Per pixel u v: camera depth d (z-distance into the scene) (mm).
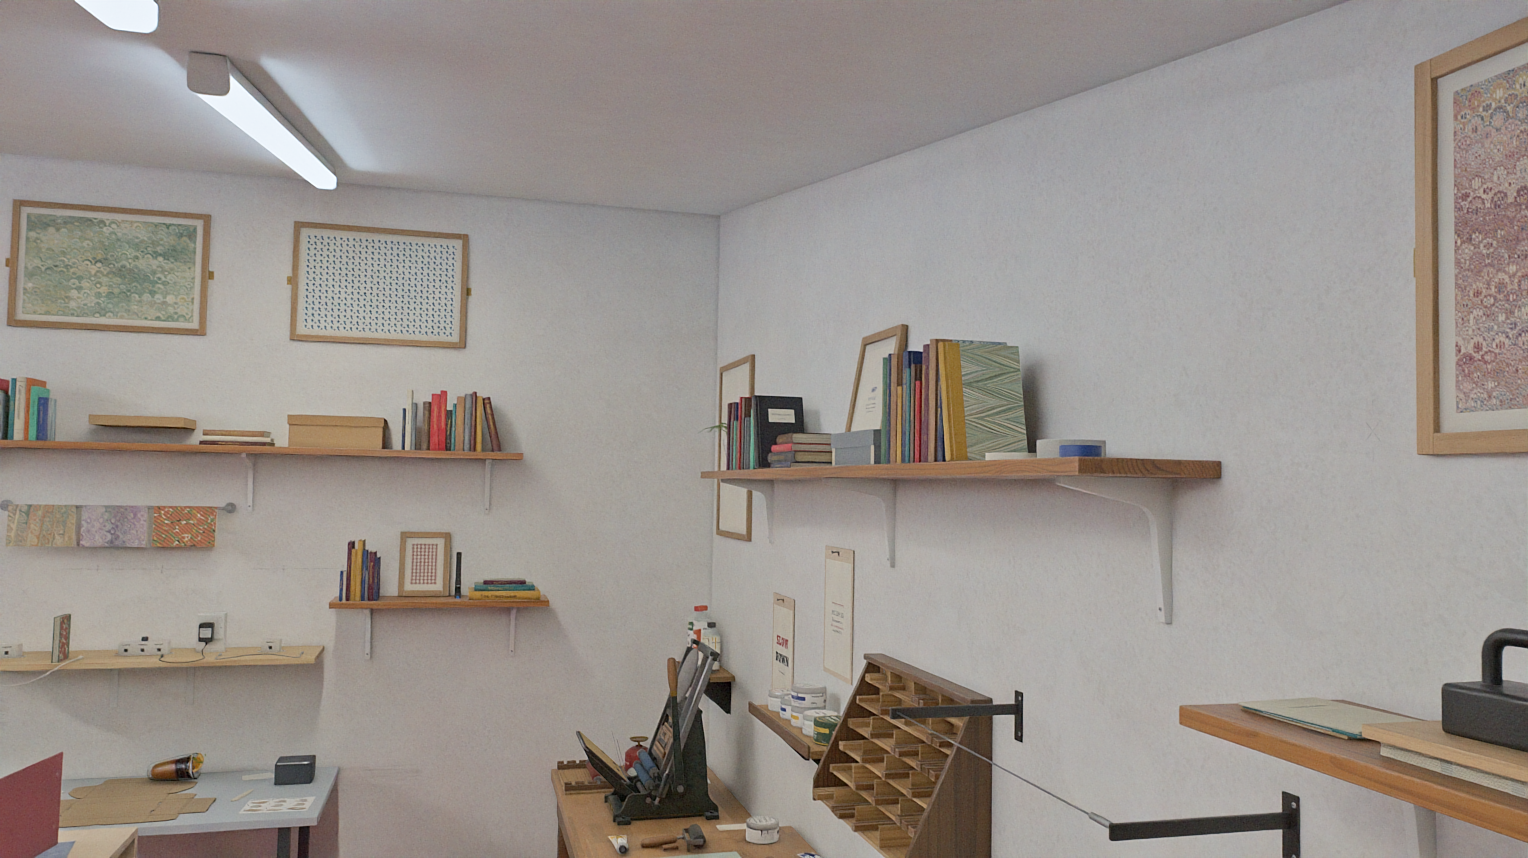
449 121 2643
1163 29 1510
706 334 4614
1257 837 1451
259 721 4107
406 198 4321
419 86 2232
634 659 4480
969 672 2271
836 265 3168
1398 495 1251
